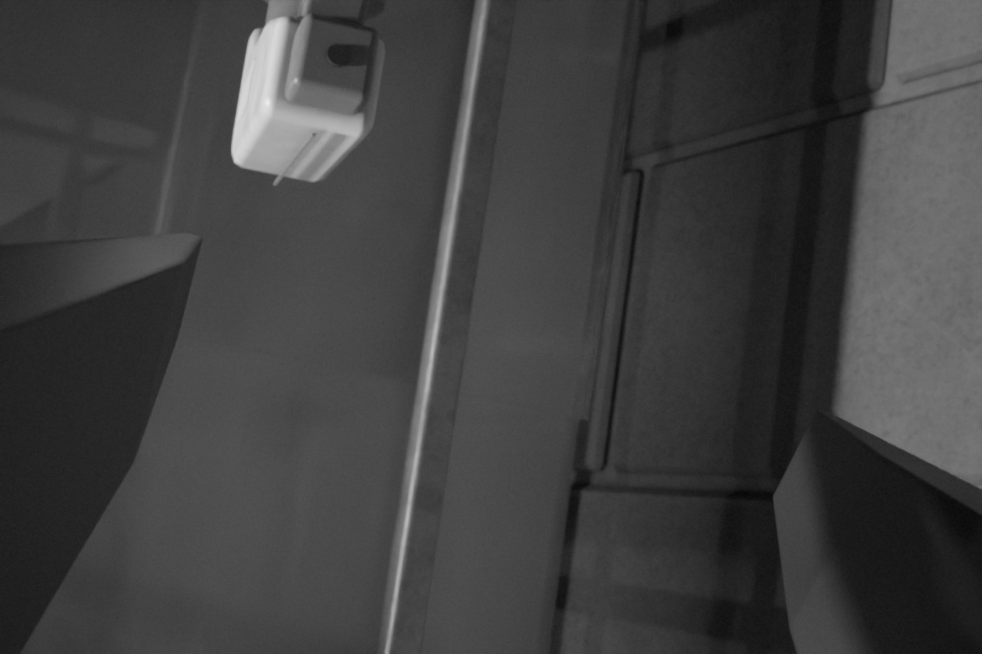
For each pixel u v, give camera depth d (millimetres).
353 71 291
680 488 814
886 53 745
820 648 117
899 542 109
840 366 718
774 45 818
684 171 865
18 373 75
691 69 882
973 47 688
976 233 661
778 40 816
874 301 707
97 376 92
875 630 110
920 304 681
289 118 303
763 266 784
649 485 839
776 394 754
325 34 290
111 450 104
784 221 777
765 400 760
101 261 96
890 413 683
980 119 674
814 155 768
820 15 789
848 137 748
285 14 340
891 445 121
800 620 121
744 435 768
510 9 625
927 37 716
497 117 618
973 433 639
